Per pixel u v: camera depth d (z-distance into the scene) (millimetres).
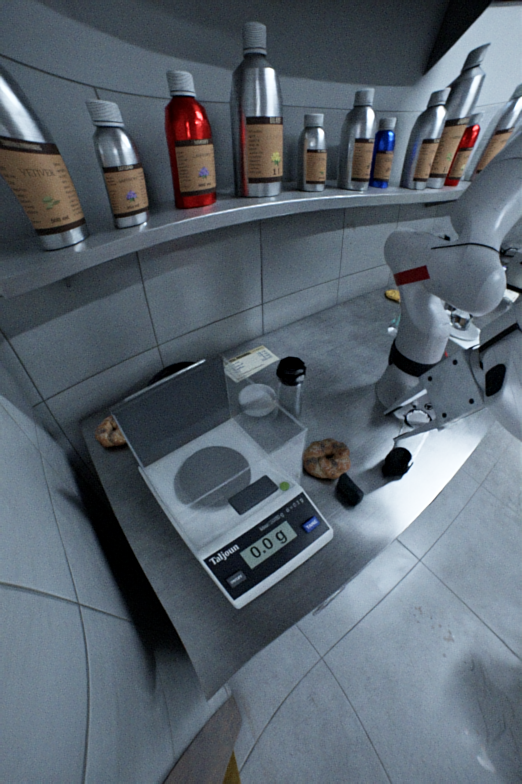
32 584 281
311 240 835
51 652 266
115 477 603
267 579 439
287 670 979
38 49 369
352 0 544
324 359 855
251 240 728
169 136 388
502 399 221
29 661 243
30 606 265
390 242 557
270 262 802
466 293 453
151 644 505
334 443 626
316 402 744
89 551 498
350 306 1058
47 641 266
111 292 596
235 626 409
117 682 343
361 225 911
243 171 480
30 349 542
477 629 1052
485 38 784
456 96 638
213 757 541
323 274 944
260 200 489
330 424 697
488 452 1653
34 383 585
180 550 501
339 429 687
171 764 404
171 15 414
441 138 675
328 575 466
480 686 962
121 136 330
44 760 237
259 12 468
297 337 927
